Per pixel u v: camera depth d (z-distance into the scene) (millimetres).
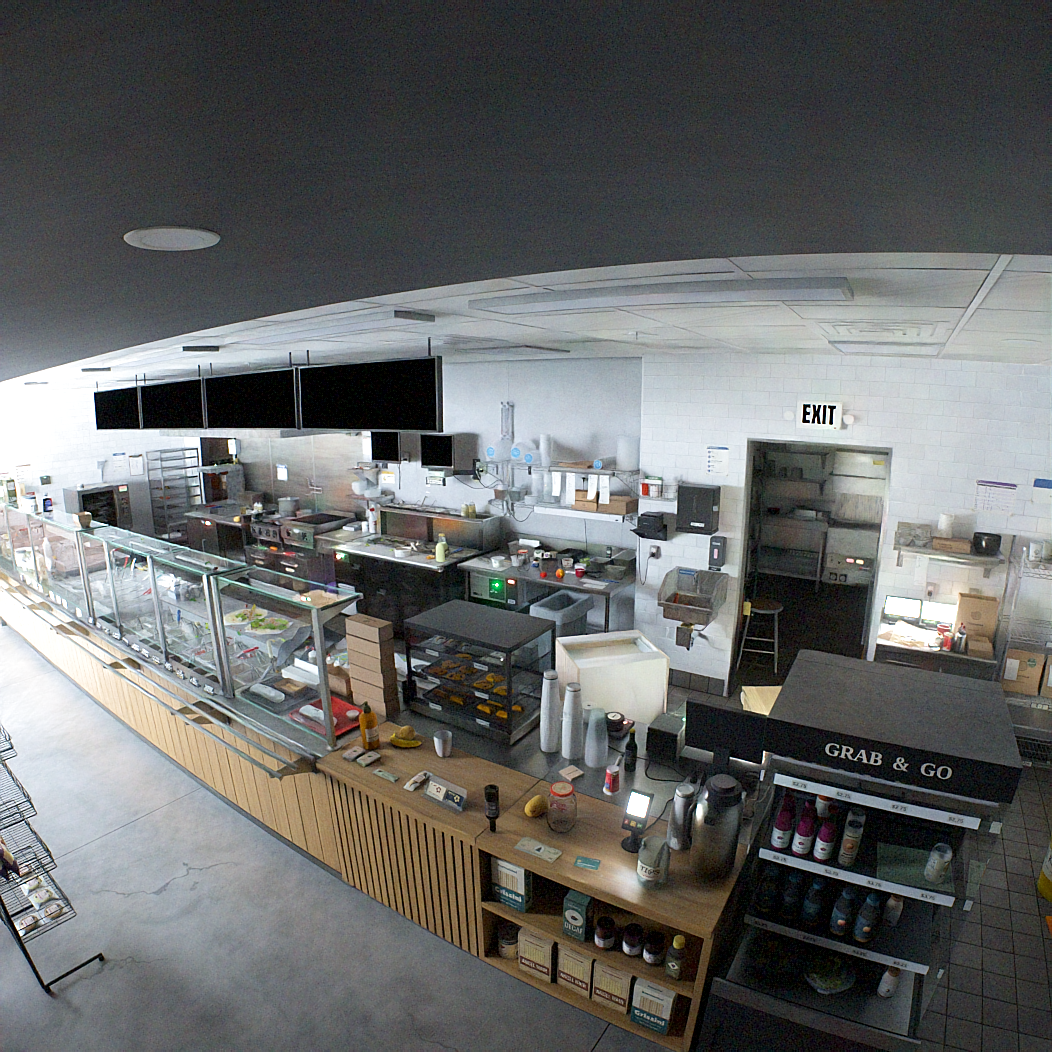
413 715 3085
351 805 2636
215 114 590
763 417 4438
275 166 774
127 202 835
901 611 4028
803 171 789
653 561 5140
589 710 3003
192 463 9424
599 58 522
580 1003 2147
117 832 3129
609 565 5266
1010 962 2181
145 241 1054
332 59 505
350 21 443
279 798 3001
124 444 8590
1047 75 425
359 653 3068
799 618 6770
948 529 3756
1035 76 433
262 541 8336
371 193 929
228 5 395
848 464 7011
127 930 2446
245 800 3235
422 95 598
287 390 4172
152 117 571
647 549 5148
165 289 1572
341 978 2353
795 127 647
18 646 5626
